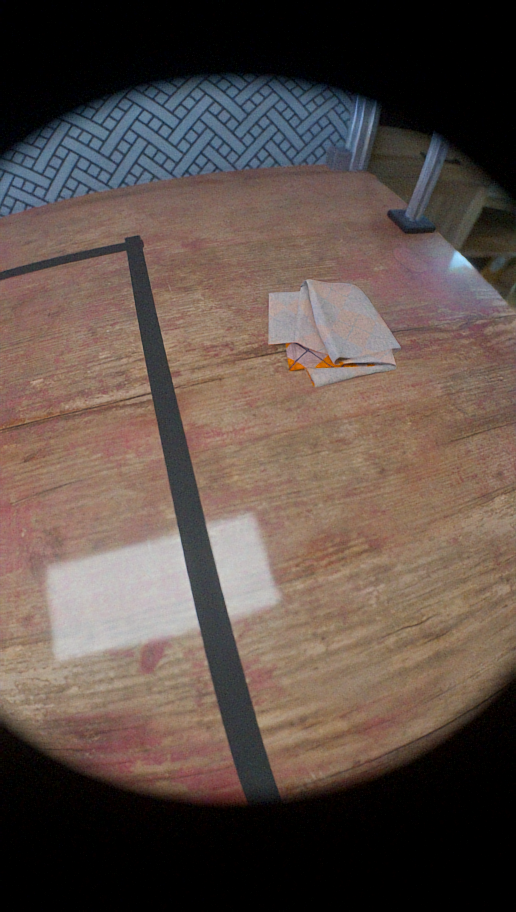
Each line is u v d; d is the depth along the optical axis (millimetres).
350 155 550
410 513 270
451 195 980
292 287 401
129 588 243
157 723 201
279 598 241
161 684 213
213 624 232
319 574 248
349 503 274
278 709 206
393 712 202
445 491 279
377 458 294
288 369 340
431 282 413
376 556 254
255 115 483
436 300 396
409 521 267
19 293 402
